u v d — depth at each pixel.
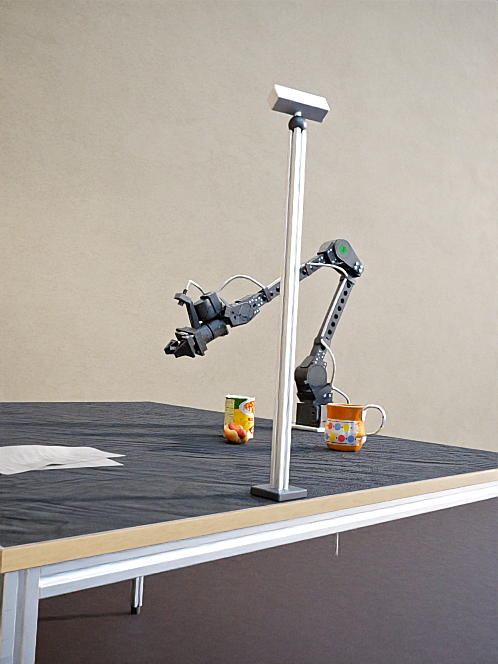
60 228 2.864
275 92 0.933
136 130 3.128
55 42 2.843
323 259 1.939
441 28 4.986
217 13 3.467
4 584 0.635
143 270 3.160
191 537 0.780
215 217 3.467
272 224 3.759
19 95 2.735
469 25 5.274
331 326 1.953
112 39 3.035
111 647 2.329
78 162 2.921
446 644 2.507
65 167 2.879
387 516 1.074
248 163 3.627
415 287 4.768
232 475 1.086
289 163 0.954
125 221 3.090
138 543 0.728
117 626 2.511
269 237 3.743
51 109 2.832
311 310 3.993
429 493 1.162
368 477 1.137
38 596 0.659
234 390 3.568
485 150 5.469
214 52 3.455
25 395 2.761
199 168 3.391
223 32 3.497
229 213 3.534
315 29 4.001
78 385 2.929
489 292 5.533
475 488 1.277
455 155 5.139
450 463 1.363
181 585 3.000
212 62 3.446
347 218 4.225
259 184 3.686
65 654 2.257
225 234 3.516
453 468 1.295
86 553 0.684
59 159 2.859
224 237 3.511
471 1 5.294
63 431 1.557
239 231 3.585
